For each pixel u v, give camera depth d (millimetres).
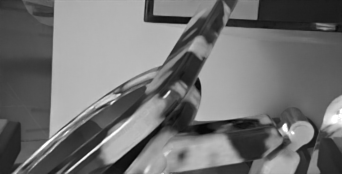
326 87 268
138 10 319
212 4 102
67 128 124
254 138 82
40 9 748
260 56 284
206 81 298
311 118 271
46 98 1008
